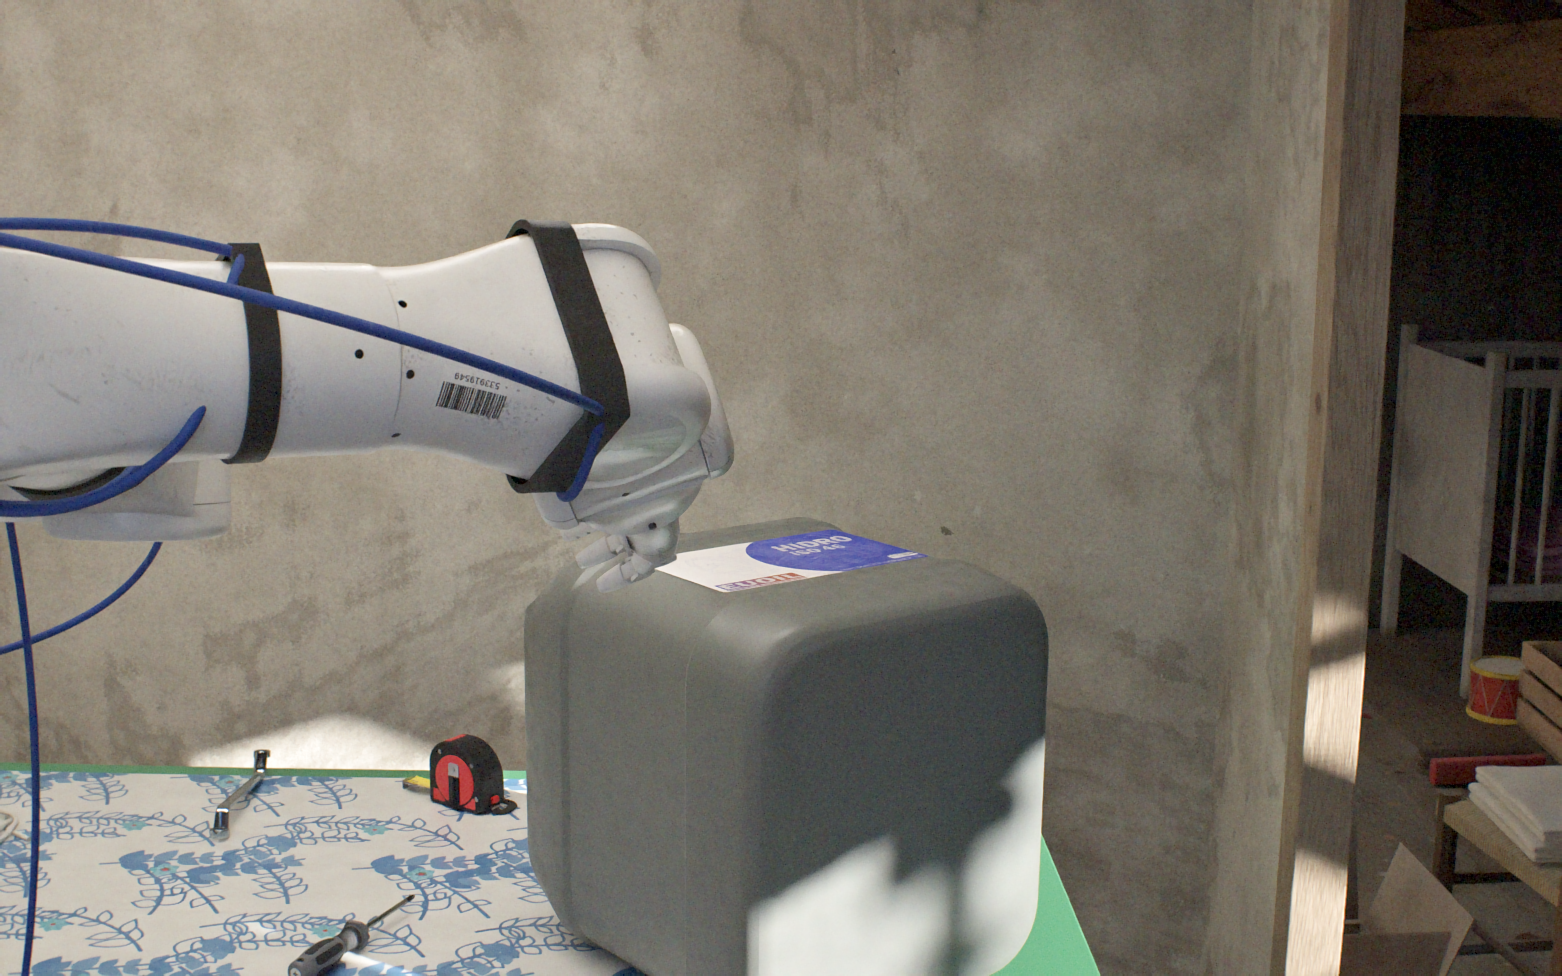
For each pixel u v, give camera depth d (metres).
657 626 1.463
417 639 2.254
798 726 1.388
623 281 0.852
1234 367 2.238
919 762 1.469
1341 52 1.833
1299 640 1.963
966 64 2.162
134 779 2.026
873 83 2.161
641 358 0.831
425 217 2.167
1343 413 1.889
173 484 0.922
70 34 2.112
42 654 2.239
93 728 2.257
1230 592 2.257
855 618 1.418
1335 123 1.853
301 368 0.752
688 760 1.425
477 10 2.128
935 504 2.252
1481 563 4.845
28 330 0.697
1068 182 2.191
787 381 2.218
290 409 0.755
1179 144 2.188
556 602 1.562
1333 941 1.992
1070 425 2.242
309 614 2.244
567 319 0.813
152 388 0.722
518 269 0.822
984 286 2.208
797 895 1.413
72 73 2.120
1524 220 5.389
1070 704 2.303
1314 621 1.927
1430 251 5.389
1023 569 2.271
